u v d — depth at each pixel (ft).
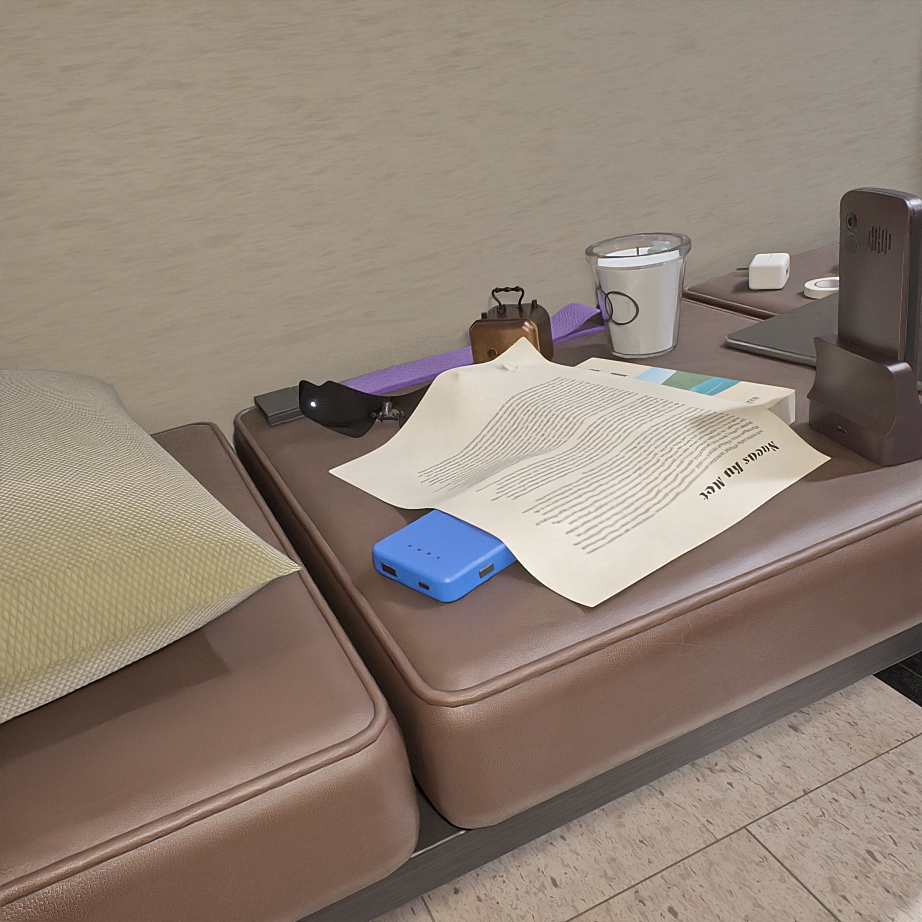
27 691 1.312
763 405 1.947
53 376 2.043
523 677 1.391
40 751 1.362
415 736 1.427
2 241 2.390
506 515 1.701
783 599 1.568
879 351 1.774
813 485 1.758
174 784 1.261
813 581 1.590
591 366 2.329
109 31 2.333
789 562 1.565
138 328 2.606
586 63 2.908
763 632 1.570
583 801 1.620
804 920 2.526
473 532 1.674
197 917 1.263
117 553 1.347
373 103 2.669
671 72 3.047
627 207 3.152
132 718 1.401
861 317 1.799
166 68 2.414
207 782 1.262
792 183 3.419
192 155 2.512
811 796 2.906
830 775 2.973
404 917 2.715
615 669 1.454
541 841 2.895
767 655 1.595
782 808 2.879
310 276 2.764
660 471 1.790
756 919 2.548
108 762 1.316
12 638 1.270
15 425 1.620
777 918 2.542
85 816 1.228
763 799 2.922
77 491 1.422
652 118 3.076
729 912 2.579
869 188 1.727
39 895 1.165
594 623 1.469
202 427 2.588
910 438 1.767
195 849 1.231
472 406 2.186
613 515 1.714
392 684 1.497
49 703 1.468
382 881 1.479
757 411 1.916
